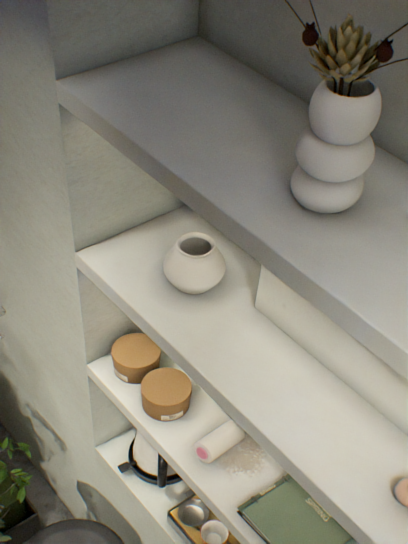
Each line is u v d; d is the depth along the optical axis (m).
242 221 1.014
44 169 1.457
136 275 1.502
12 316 2.165
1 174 1.661
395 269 0.962
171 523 1.974
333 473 1.214
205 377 1.335
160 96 1.217
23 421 2.732
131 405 1.760
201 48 1.329
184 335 1.399
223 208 1.031
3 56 1.352
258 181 1.076
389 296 0.928
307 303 1.308
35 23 1.198
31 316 2.014
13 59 1.326
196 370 1.348
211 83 1.251
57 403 2.236
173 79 1.254
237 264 1.537
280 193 1.059
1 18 1.284
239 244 1.036
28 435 2.779
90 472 2.315
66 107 1.250
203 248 1.497
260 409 1.292
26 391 2.474
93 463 2.237
